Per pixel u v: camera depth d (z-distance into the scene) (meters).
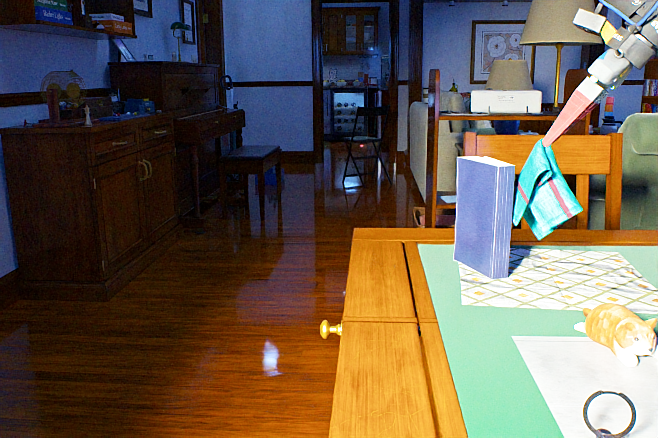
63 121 2.762
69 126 2.715
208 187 5.091
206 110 4.961
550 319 0.758
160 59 4.925
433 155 2.561
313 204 5.018
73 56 3.461
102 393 2.027
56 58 3.269
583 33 2.695
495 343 0.693
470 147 1.551
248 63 7.183
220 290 3.018
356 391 0.591
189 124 3.929
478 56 6.939
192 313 2.725
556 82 2.923
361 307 0.807
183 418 1.878
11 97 2.822
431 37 6.952
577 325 0.721
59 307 2.801
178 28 4.898
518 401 0.568
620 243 1.094
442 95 4.805
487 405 0.562
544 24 2.747
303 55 7.112
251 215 4.644
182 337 2.472
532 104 2.505
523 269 0.953
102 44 3.841
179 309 2.773
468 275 0.928
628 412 0.541
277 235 4.053
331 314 2.701
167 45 5.090
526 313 0.779
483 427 0.526
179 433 1.797
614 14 6.731
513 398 0.573
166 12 5.048
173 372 2.176
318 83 7.167
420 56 6.666
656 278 0.903
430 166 2.688
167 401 1.978
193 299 2.898
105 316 2.694
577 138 1.539
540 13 2.768
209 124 4.196
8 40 2.816
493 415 0.545
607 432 0.505
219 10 6.794
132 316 2.693
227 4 7.034
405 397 0.579
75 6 3.133
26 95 2.943
